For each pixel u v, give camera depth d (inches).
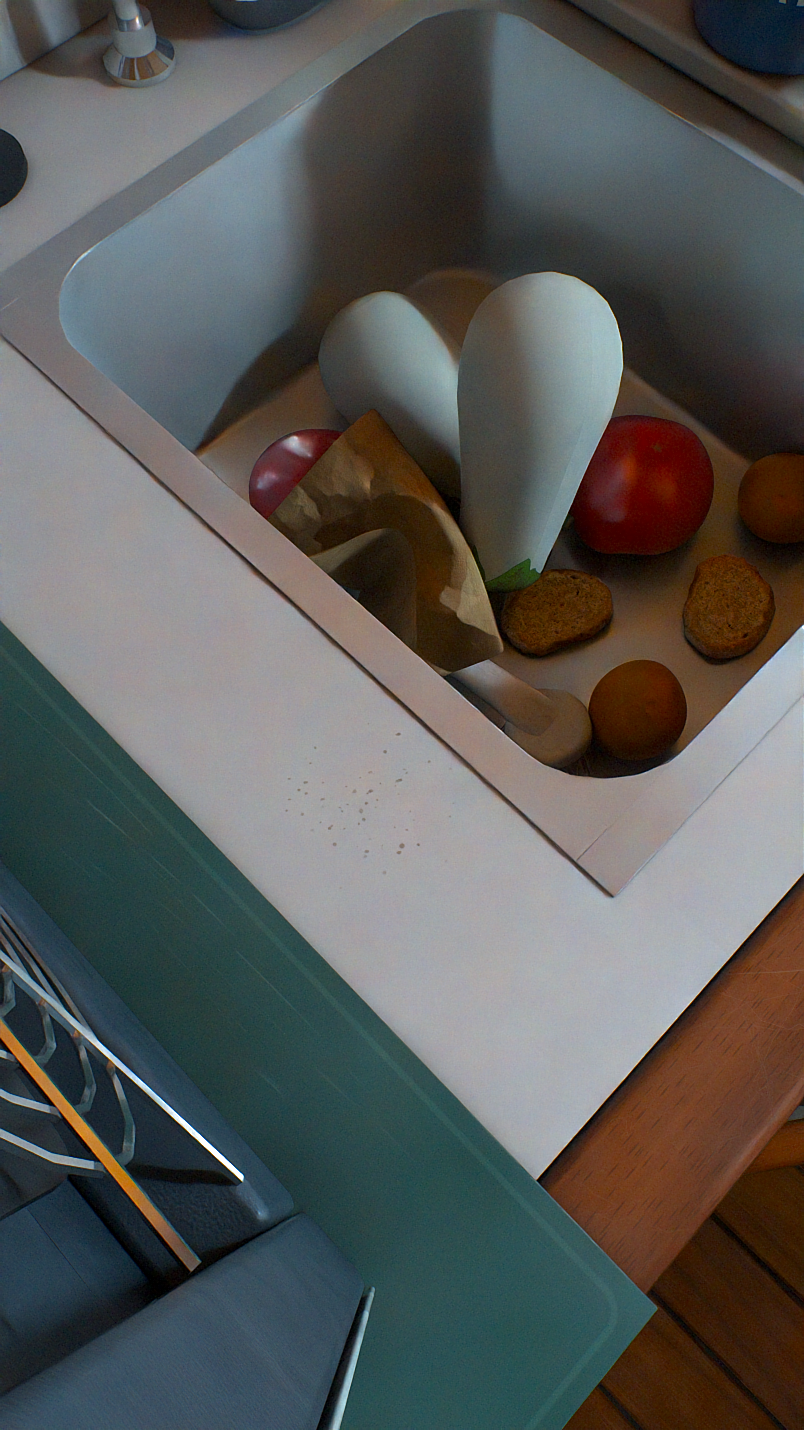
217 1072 13.00
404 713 14.95
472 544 20.83
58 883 13.93
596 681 22.33
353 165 21.86
